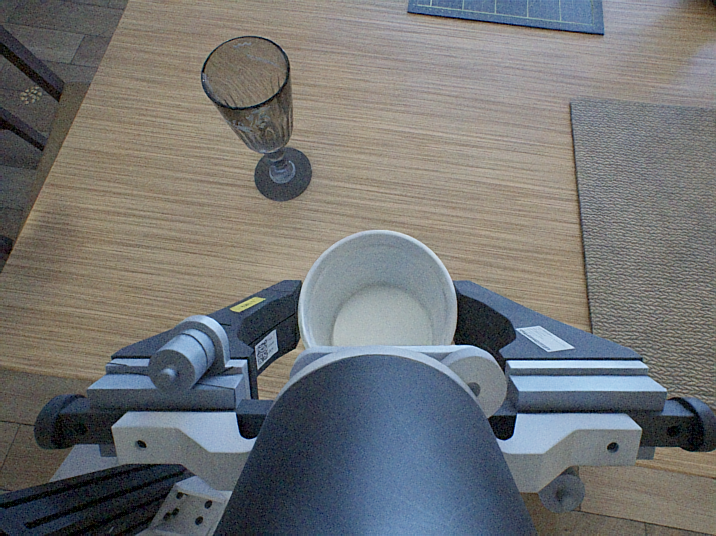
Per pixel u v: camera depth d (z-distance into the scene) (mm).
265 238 432
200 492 547
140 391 96
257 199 448
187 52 520
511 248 431
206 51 521
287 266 421
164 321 400
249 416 95
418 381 68
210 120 484
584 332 122
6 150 1346
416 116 489
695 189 455
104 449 100
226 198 448
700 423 93
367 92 501
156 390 96
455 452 52
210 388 96
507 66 519
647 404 96
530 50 529
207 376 102
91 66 1476
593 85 510
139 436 90
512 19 544
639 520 1002
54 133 821
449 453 52
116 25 1545
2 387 1090
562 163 469
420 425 55
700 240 433
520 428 89
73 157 463
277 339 158
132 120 482
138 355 107
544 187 458
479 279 419
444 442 53
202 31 533
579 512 1006
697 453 365
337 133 479
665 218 442
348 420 56
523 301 412
